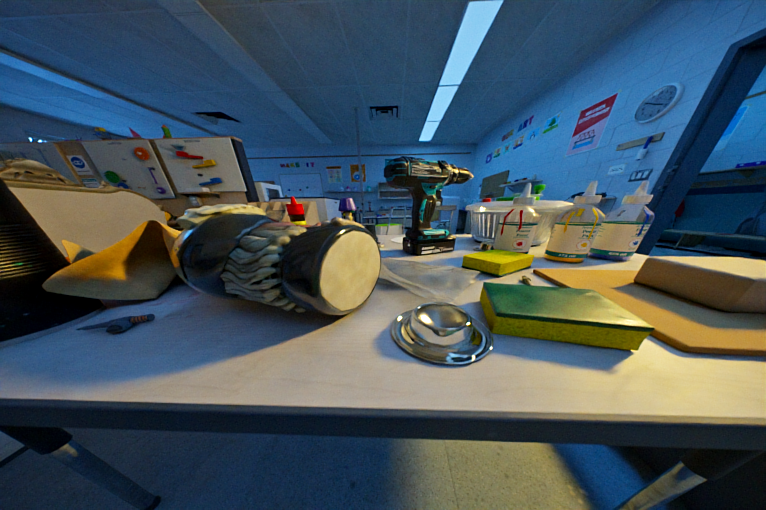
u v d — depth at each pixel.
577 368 0.137
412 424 0.109
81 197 0.932
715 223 2.771
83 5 1.639
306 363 0.144
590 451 0.554
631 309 0.198
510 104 3.340
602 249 0.399
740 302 0.182
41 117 3.557
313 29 1.888
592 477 0.501
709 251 2.612
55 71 2.384
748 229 2.463
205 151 1.739
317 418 0.110
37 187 0.786
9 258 0.164
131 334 0.181
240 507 0.459
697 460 0.284
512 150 3.760
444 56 2.251
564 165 2.611
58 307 0.187
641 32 1.792
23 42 1.988
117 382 0.131
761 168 2.395
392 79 2.643
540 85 2.821
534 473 0.510
